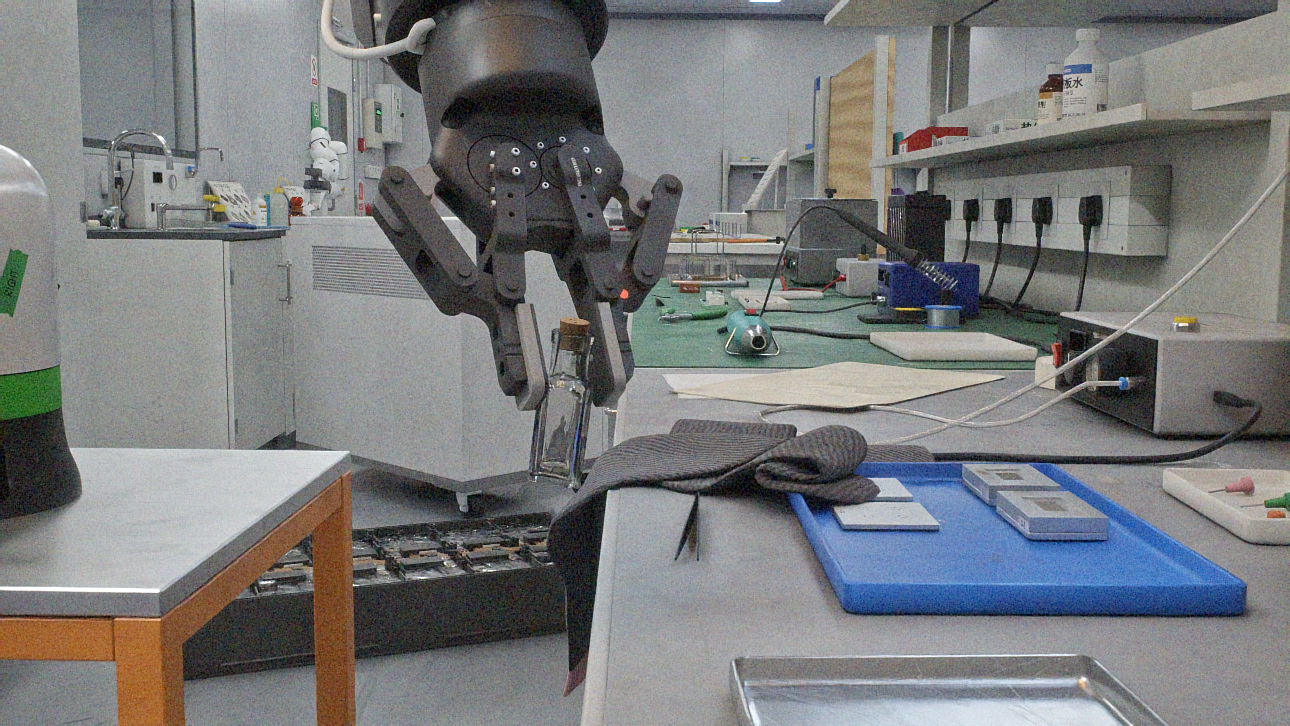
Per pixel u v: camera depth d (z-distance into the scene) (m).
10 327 0.859
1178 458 0.860
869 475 0.791
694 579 0.587
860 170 4.841
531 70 0.521
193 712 2.470
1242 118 1.402
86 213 3.161
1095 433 0.981
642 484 0.788
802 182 9.972
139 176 4.862
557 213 0.525
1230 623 0.529
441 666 2.727
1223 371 0.944
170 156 4.540
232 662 2.667
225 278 4.290
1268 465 0.861
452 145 0.522
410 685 2.617
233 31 6.227
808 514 0.655
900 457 0.843
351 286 4.276
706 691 0.451
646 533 0.669
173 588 0.718
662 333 1.743
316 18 7.814
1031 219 2.125
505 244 0.505
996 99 2.536
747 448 0.818
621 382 0.499
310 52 7.678
